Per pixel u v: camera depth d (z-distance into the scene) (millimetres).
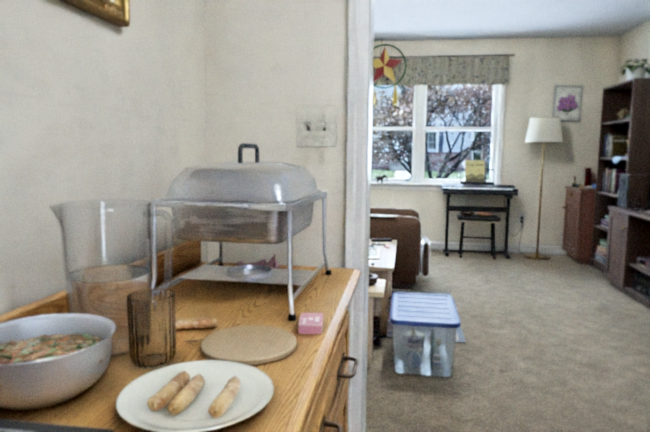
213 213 980
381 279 3171
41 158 840
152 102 1199
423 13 4749
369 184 1537
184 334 859
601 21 4962
